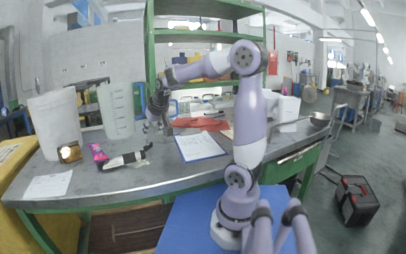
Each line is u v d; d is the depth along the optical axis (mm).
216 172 516
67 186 400
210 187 621
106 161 555
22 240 307
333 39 5292
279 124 632
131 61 4366
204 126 844
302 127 794
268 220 147
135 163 551
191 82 1181
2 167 371
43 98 445
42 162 502
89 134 792
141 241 867
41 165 481
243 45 263
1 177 315
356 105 2395
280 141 665
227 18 1433
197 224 458
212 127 833
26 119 2027
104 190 411
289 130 744
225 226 364
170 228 444
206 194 585
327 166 1697
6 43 1506
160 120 546
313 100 4834
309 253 92
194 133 766
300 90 5723
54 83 3612
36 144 650
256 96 286
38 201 317
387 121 2964
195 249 375
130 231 931
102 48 3943
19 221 339
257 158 313
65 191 378
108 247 782
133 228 958
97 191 403
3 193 296
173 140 719
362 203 807
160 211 1125
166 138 740
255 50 254
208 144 667
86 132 819
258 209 165
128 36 4125
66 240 680
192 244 391
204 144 669
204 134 760
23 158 502
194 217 485
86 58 3838
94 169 503
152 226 990
